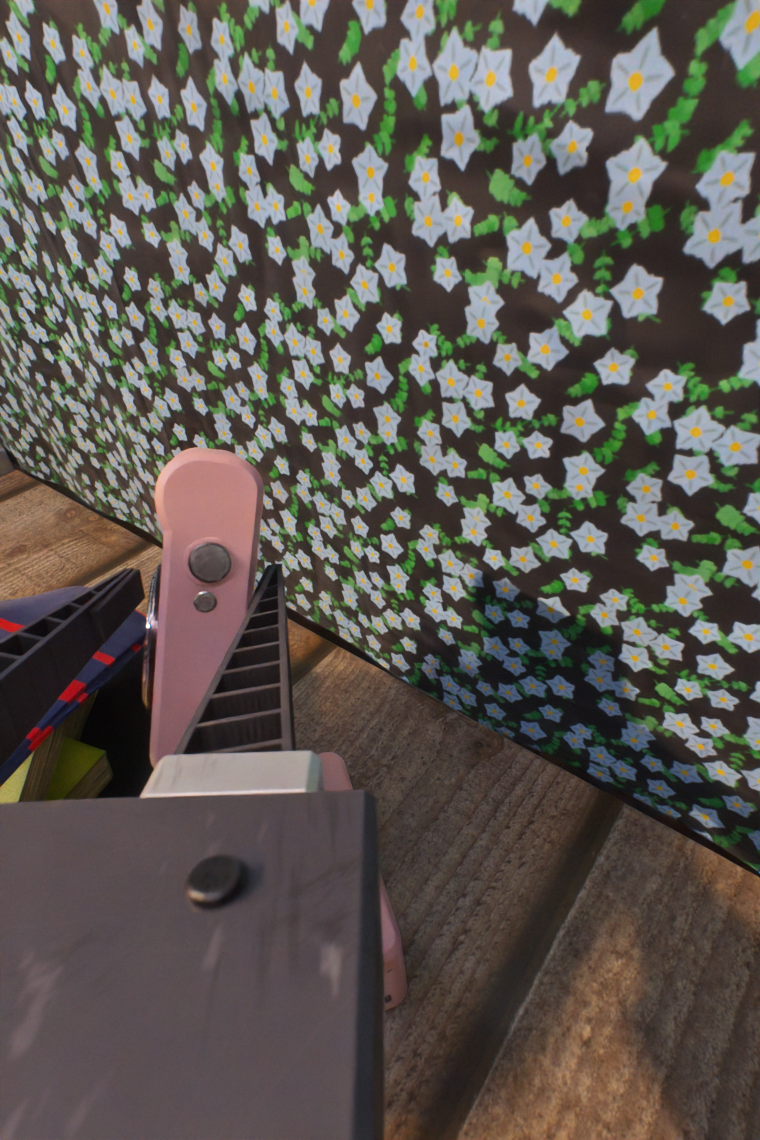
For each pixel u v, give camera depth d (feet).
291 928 0.196
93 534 1.843
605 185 0.581
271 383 1.074
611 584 0.847
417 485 0.961
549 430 0.762
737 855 0.988
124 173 1.002
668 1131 0.750
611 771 1.078
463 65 0.596
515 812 1.072
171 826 0.238
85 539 1.824
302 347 0.969
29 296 1.457
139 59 0.865
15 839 0.234
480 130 0.617
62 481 2.072
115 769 1.142
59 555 1.766
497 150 0.617
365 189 0.732
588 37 0.530
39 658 0.460
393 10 0.610
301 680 1.340
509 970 0.883
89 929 0.198
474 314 0.733
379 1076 0.203
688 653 0.833
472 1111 0.769
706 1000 0.845
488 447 0.831
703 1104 0.766
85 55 0.914
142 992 0.179
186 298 1.092
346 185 0.746
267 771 0.301
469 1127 0.759
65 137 1.029
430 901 0.963
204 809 0.247
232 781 0.295
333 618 1.412
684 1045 0.809
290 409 1.080
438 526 0.983
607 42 0.525
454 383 0.808
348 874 0.215
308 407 1.044
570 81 0.553
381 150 0.693
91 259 1.176
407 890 0.978
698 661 0.830
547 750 1.153
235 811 0.245
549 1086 0.783
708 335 0.603
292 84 0.725
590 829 1.040
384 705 1.273
